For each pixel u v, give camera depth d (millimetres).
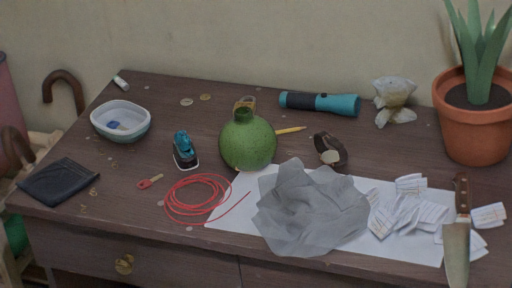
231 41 1990
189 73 2080
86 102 2242
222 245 1653
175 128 1931
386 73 1898
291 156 1818
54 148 1922
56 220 1778
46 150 2296
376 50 1876
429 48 1831
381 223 1607
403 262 1565
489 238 1587
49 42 2176
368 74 1914
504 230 1598
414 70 1871
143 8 2024
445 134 1729
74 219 1757
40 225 1827
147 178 1813
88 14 2088
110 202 1768
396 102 1832
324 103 1896
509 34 1754
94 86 2203
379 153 1797
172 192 1772
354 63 1912
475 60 1635
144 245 1751
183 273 1756
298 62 1959
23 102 2318
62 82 2233
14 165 1944
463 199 1632
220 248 1659
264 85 2024
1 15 2182
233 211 1709
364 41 1874
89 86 2209
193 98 2010
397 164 1765
